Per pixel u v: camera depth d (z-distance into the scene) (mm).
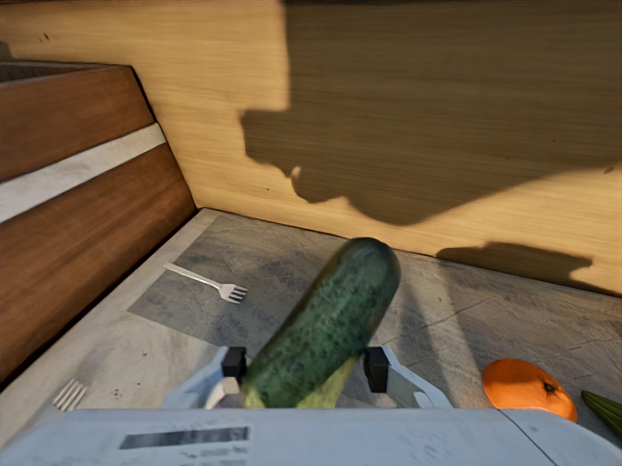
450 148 240
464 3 170
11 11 293
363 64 215
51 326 265
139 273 327
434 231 317
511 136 216
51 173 236
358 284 131
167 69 280
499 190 253
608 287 291
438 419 76
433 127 232
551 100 191
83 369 235
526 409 81
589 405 206
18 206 218
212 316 276
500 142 222
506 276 319
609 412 192
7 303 226
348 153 279
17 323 236
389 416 78
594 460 64
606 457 64
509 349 246
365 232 359
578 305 284
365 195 313
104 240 301
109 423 75
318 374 113
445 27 182
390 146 258
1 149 201
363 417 77
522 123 207
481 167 243
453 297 293
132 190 322
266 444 69
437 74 203
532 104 196
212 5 221
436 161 253
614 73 171
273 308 283
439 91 211
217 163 359
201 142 341
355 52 211
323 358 115
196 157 365
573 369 231
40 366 237
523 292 298
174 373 232
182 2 227
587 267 282
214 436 71
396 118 237
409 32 190
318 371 113
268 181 351
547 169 225
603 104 183
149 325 269
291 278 317
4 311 225
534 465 63
